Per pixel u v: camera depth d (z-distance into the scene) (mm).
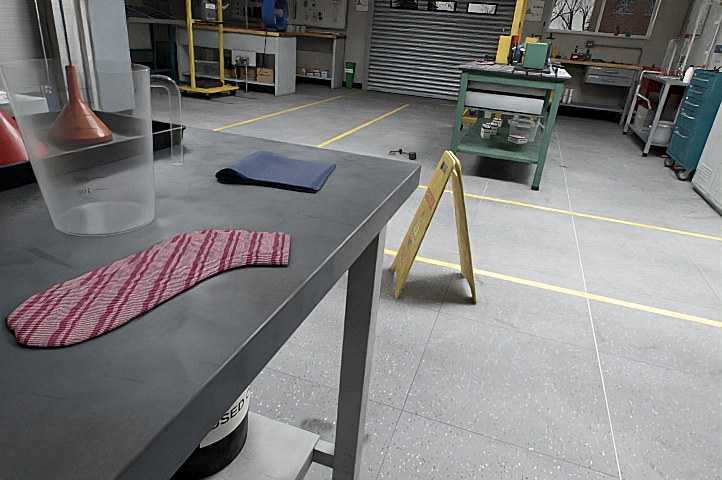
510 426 1439
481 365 1696
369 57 8705
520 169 4330
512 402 1535
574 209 3393
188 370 294
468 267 2075
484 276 2331
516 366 1706
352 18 8640
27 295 355
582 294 2239
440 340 1815
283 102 6828
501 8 7746
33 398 264
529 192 3691
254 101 6709
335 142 4750
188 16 6100
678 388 1664
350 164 764
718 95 4056
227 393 312
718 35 5363
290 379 1553
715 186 3670
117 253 427
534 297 2178
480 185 3762
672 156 4695
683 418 1528
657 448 1404
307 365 1623
